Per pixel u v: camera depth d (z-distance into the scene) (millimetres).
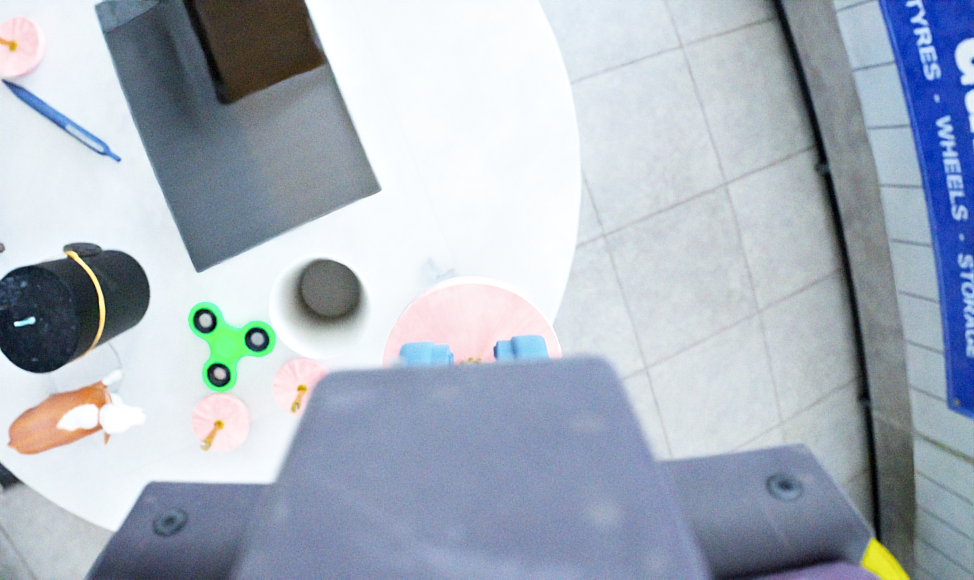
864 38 992
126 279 399
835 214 1361
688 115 1263
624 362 1340
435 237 477
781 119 1304
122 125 417
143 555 61
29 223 415
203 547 63
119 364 449
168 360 456
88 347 343
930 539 1287
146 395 458
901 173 1046
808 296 1402
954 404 1091
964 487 1117
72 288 317
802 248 1374
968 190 887
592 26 1192
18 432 377
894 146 1036
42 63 394
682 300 1338
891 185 1087
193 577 58
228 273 454
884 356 1299
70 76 402
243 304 460
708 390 1394
